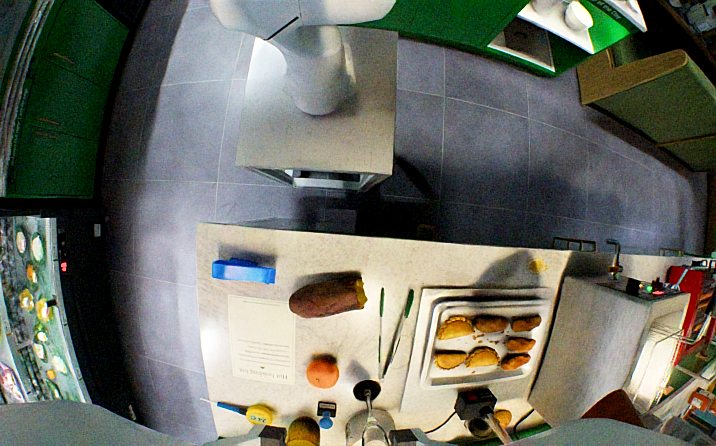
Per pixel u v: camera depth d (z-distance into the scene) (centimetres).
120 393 112.2
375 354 51.5
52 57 58.0
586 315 42.3
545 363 51.6
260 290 49.3
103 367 103.1
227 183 126.5
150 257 126.6
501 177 134.1
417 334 50.4
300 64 38.3
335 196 130.1
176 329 130.4
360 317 50.7
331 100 54.7
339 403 52.1
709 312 18.2
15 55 38.4
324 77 43.9
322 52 36.4
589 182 138.2
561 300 51.1
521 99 131.5
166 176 124.0
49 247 75.9
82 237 97.0
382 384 52.2
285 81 52.0
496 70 129.4
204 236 47.9
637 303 29.7
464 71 128.6
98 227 109.5
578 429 5.1
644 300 28.6
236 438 7.5
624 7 48.7
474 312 50.4
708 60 72.0
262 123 58.5
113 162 120.7
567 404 40.0
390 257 50.2
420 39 125.9
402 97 128.1
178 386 133.2
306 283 49.7
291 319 49.9
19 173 56.9
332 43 36.5
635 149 139.8
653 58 66.2
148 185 123.6
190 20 116.5
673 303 27.4
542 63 119.5
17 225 74.7
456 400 52.0
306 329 50.3
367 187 102.8
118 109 118.1
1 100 39.2
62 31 57.1
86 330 97.1
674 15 58.9
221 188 126.5
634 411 16.1
